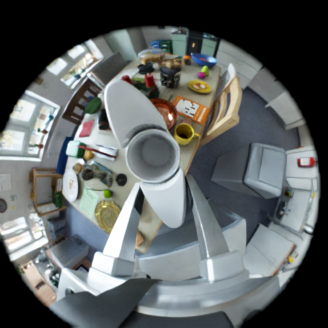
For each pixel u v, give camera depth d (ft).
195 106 1.201
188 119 1.174
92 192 1.672
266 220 3.093
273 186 0.925
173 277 1.686
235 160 2.061
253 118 2.657
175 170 0.267
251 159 1.382
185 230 2.867
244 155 1.662
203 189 3.655
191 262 1.570
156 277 1.757
